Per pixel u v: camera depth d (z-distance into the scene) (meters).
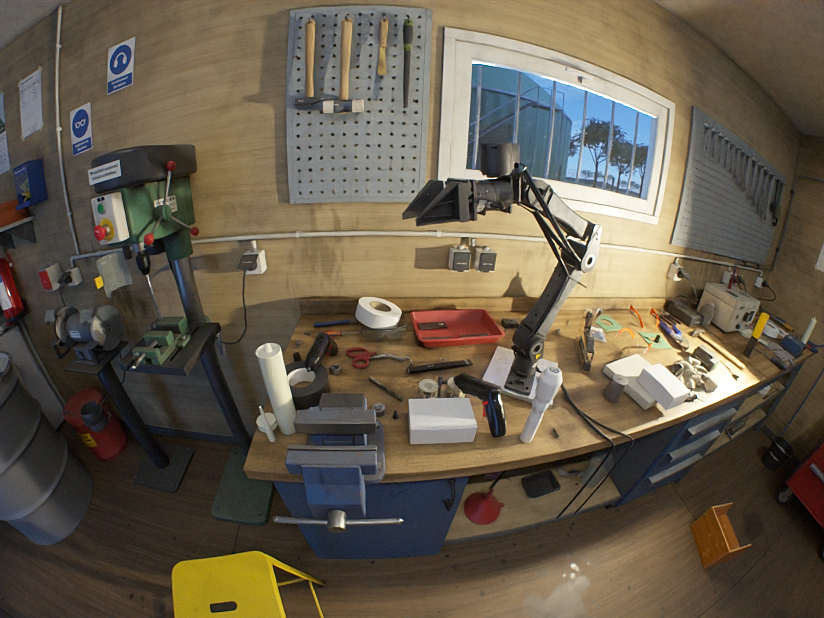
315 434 0.495
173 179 0.709
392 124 0.853
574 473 1.182
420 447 0.617
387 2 0.659
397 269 1.109
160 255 0.972
